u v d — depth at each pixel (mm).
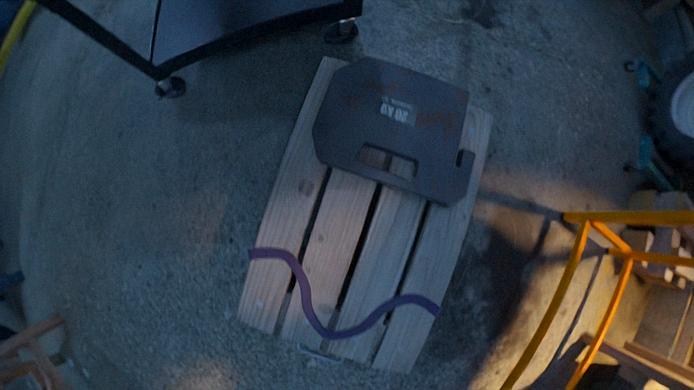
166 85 630
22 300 700
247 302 533
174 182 716
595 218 514
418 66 723
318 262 536
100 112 749
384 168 704
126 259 703
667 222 277
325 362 668
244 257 695
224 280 692
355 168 519
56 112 766
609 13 739
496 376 647
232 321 682
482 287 673
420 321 522
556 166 692
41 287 703
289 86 727
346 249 537
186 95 736
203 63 743
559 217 680
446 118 516
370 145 533
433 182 508
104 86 758
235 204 706
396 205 541
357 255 689
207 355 675
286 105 723
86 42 790
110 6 803
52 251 714
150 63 501
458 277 678
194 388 665
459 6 739
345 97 524
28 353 672
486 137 547
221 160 716
